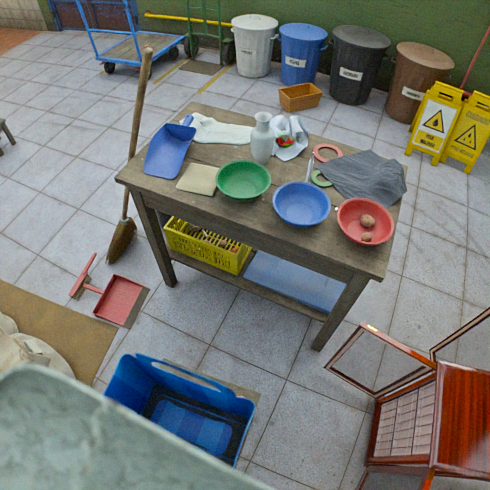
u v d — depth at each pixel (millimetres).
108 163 2310
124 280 1770
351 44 2275
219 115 1291
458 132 2180
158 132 1131
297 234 959
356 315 1667
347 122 2609
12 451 350
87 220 2012
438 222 2022
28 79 3166
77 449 373
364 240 927
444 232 1976
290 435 1346
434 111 2118
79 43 3662
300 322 1648
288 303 1446
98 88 2944
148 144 1189
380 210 955
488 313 1083
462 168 2340
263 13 2841
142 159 1142
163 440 352
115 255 1773
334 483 1224
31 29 4130
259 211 1007
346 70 2494
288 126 1134
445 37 2293
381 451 1204
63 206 2081
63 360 1452
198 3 3001
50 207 2077
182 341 1590
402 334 1602
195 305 1699
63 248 1892
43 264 1827
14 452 350
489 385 871
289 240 947
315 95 2609
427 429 918
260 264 1522
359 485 1156
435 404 858
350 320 1652
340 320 1221
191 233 1643
